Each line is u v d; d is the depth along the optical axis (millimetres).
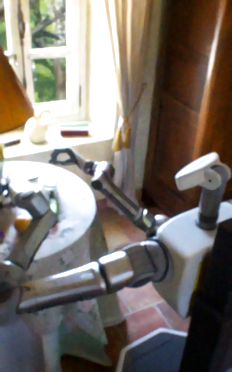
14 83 1526
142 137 2873
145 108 2756
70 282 1130
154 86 2698
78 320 1849
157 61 2610
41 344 1729
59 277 1143
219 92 2198
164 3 2426
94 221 1813
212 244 1178
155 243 1211
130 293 2387
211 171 1133
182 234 1208
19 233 1682
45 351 1712
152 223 1690
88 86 2813
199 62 2222
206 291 1178
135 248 1185
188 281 1178
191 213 1298
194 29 2217
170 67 2486
